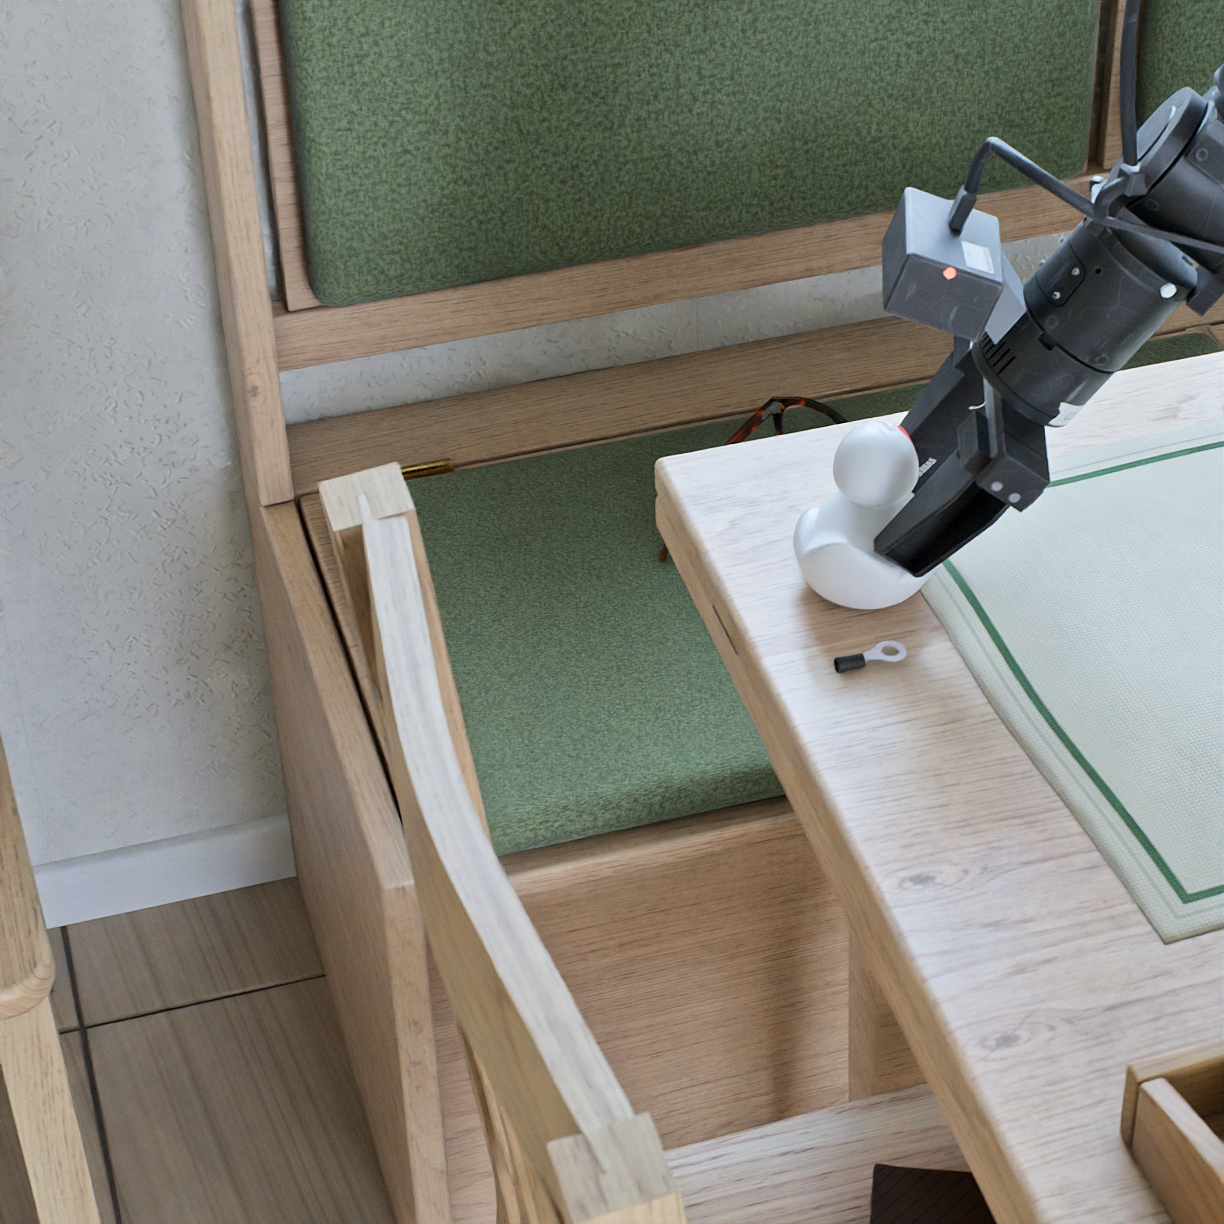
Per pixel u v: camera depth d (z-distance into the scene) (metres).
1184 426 1.502
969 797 1.287
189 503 2.107
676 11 1.885
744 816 1.750
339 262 1.929
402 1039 1.794
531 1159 1.008
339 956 2.087
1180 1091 1.114
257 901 2.318
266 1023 2.214
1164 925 1.221
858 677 1.353
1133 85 1.264
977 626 1.379
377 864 1.727
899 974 1.227
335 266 1.930
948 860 1.256
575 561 1.892
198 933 2.292
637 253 1.994
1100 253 1.286
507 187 1.930
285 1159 2.109
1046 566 1.413
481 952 0.997
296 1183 2.092
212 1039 2.203
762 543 1.434
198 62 1.821
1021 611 1.387
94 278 1.975
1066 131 2.027
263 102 1.889
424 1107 1.836
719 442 1.991
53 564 2.107
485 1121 1.416
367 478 1.200
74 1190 1.739
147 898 2.310
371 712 1.836
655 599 1.859
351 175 1.892
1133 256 1.278
